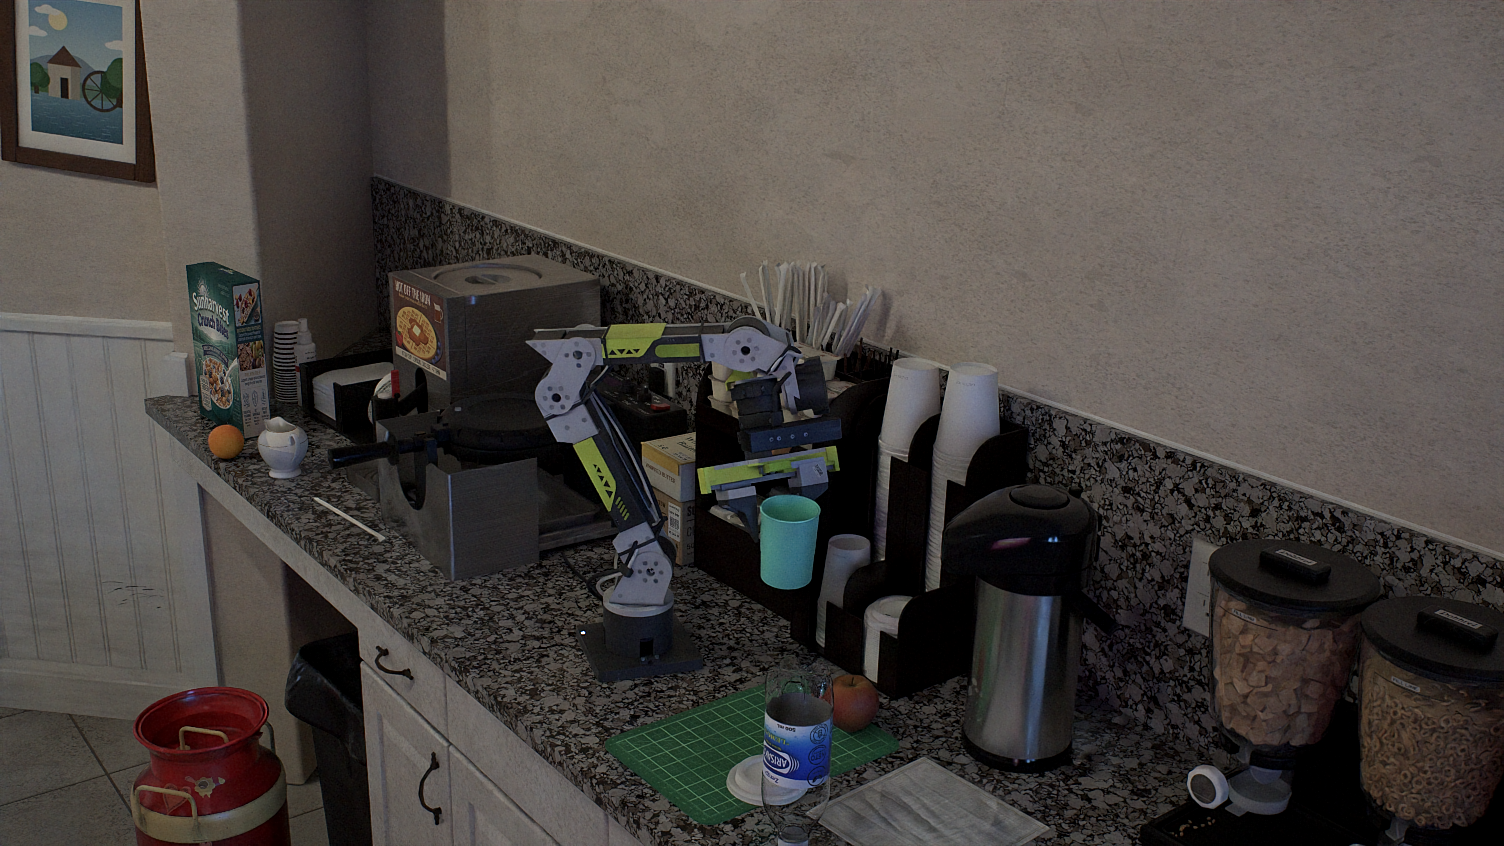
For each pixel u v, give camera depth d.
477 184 3.071
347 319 3.383
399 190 3.336
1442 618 1.354
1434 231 1.465
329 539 2.346
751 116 2.303
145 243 3.178
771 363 1.834
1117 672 1.877
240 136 2.845
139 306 3.227
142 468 3.347
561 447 2.303
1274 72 1.574
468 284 2.549
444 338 2.455
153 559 3.418
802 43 2.176
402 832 2.301
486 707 1.910
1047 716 1.723
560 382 1.858
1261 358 1.650
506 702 1.872
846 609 1.953
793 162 2.241
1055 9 1.793
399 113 3.310
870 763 1.756
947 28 1.941
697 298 2.474
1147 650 1.831
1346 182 1.531
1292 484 1.644
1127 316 1.789
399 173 3.365
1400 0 1.450
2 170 3.169
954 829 1.628
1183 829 1.617
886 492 2.015
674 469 2.241
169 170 2.886
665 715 1.851
